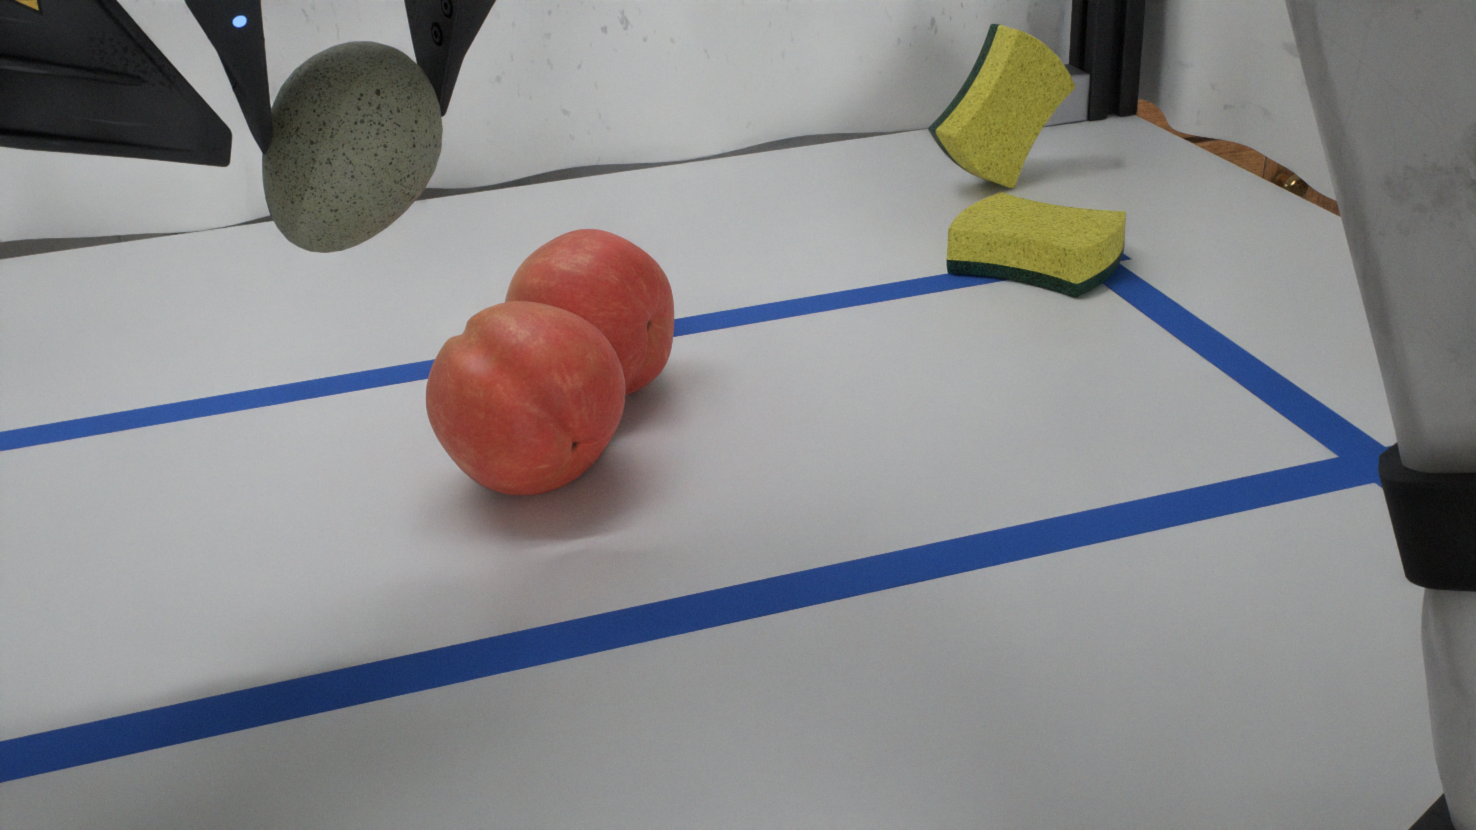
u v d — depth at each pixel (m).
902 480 0.583
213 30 0.415
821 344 0.709
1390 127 0.173
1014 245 0.753
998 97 0.863
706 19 0.964
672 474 0.600
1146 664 0.466
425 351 0.732
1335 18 0.173
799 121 1.033
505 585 0.533
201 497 0.609
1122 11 0.997
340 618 0.520
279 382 0.710
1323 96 0.179
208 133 0.442
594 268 0.619
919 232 0.842
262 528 0.582
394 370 0.713
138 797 0.440
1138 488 0.566
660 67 0.971
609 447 0.625
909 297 0.755
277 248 0.891
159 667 0.500
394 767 0.445
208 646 0.510
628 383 0.646
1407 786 0.409
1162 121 1.552
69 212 0.928
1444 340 0.177
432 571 0.545
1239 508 0.547
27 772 0.454
